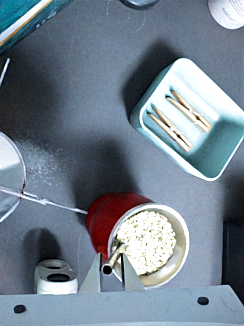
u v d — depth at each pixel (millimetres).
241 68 462
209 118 445
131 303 173
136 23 408
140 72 413
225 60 452
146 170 422
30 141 374
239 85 462
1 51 338
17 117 368
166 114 424
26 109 371
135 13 407
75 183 393
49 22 374
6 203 296
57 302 176
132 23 406
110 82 401
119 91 405
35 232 381
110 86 401
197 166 440
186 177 441
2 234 369
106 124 402
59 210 389
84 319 160
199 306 167
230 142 419
